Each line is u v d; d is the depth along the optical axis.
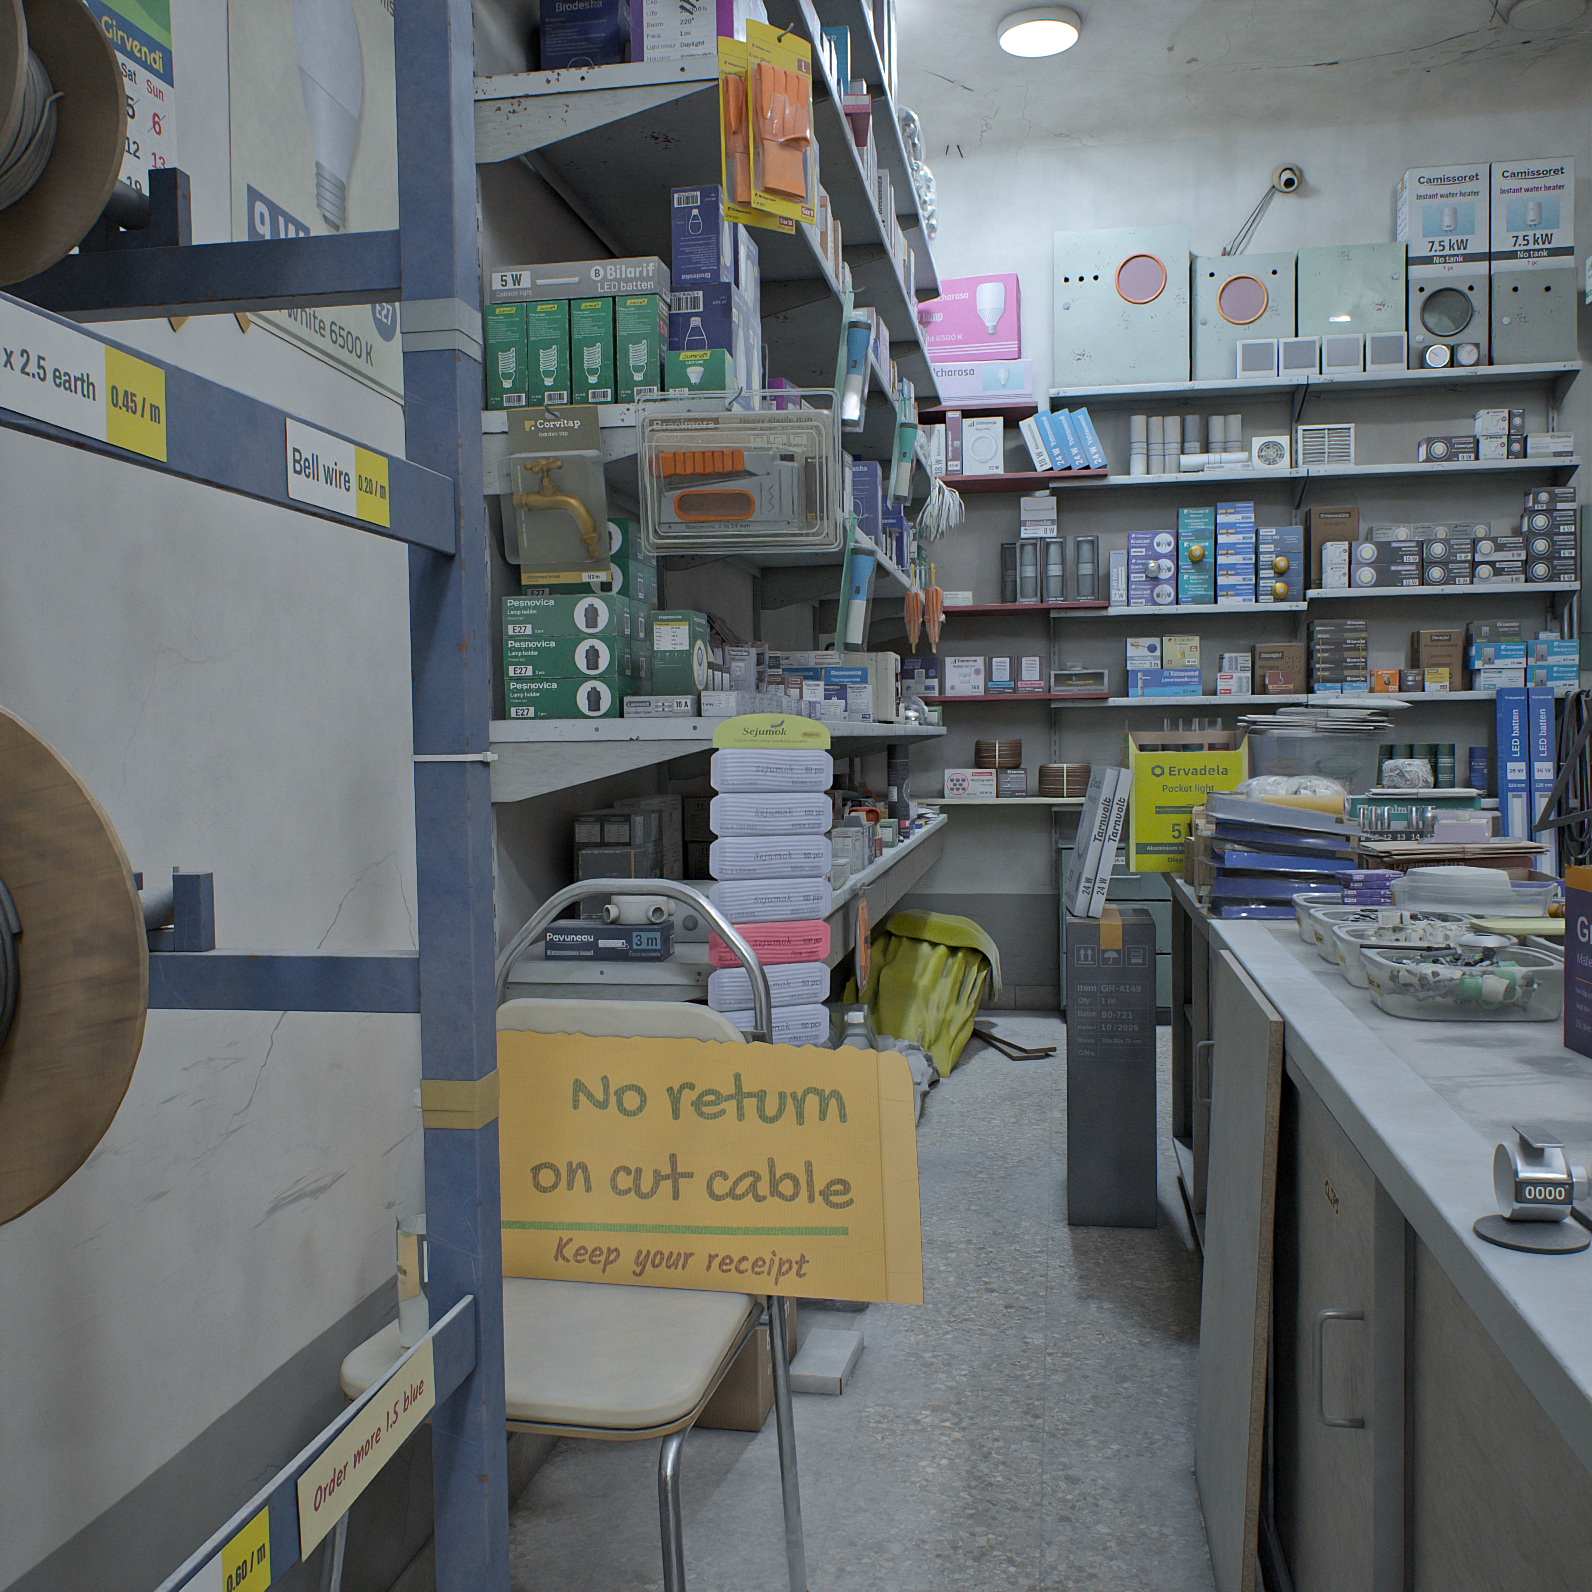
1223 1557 1.915
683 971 2.077
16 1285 1.181
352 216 1.755
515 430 2.056
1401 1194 1.127
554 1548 2.099
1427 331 5.548
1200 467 5.738
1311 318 5.619
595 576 2.088
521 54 2.319
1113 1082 3.409
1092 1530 2.125
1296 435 5.835
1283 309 5.634
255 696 1.539
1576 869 1.511
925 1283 3.091
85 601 1.271
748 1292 1.776
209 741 1.455
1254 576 5.647
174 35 1.405
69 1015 0.702
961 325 5.785
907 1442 2.398
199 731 1.438
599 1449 2.390
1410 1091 1.340
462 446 0.879
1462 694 5.515
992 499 6.061
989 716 6.104
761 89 1.888
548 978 2.110
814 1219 1.778
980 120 5.872
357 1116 1.755
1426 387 5.746
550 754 2.097
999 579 6.072
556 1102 1.877
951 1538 2.110
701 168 2.403
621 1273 1.814
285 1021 1.594
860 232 3.868
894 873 4.132
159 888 0.938
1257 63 5.447
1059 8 4.992
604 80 2.035
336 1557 1.572
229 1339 1.482
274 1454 1.565
